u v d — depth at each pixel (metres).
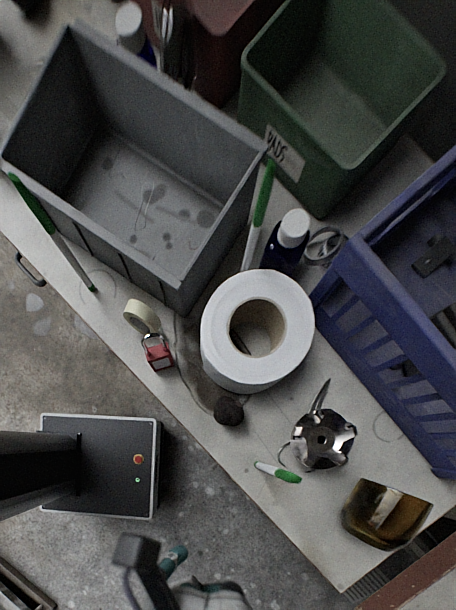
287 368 0.262
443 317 0.274
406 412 0.280
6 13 0.307
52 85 0.251
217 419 0.299
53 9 0.303
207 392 0.323
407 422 0.290
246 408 0.321
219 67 0.260
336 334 0.285
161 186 0.306
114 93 0.264
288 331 0.260
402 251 0.288
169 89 0.232
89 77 0.265
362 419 0.311
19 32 0.308
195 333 0.319
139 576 0.111
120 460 0.884
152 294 0.312
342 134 0.285
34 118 0.254
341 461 0.269
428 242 0.283
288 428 0.319
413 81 0.243
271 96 0.239
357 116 0.282
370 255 0.198
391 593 0.347
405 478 0.312
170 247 0.311
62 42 0.238
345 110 0.283
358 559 0.325
